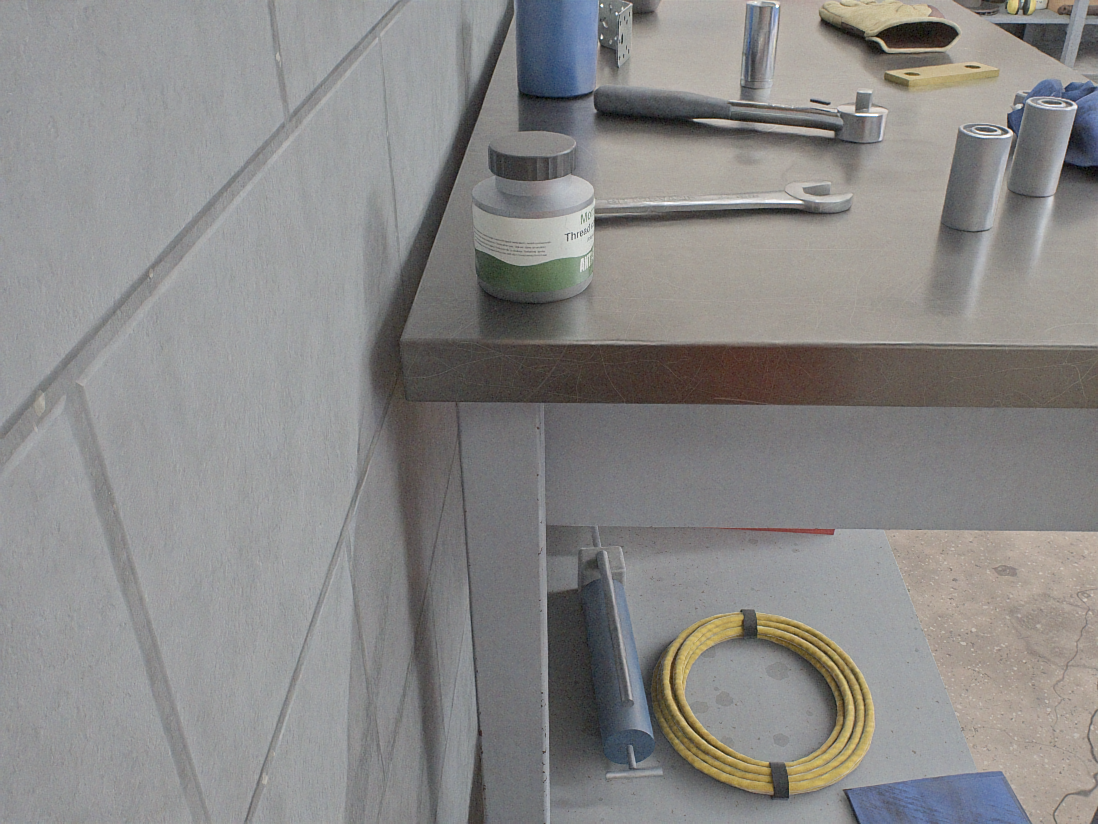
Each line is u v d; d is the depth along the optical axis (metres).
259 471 0.377
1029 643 1.565
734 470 0.668
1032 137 0.713
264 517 0.383
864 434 0.650
